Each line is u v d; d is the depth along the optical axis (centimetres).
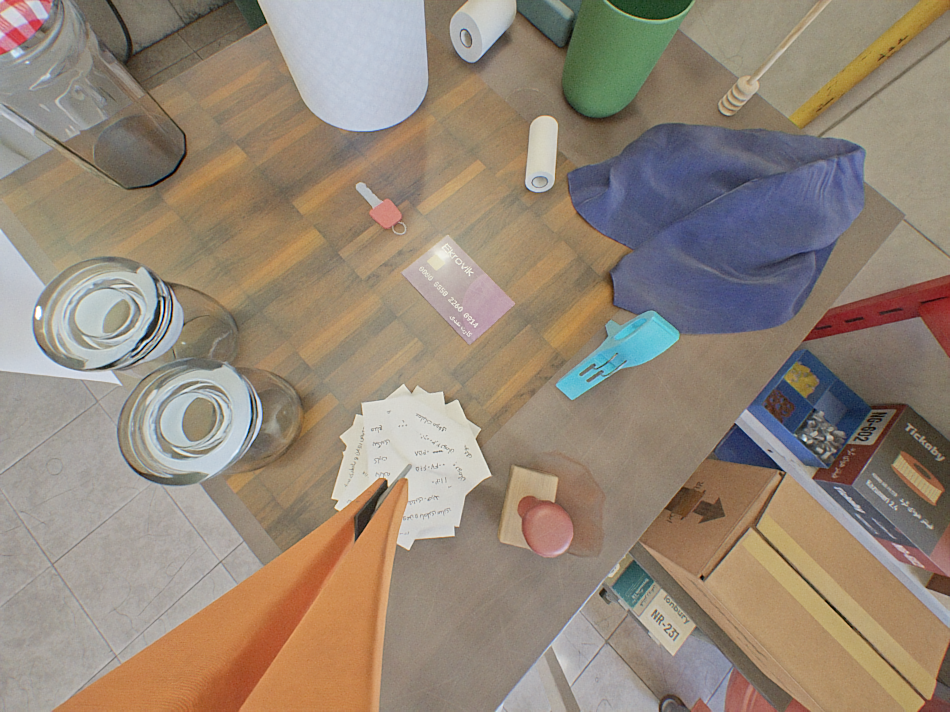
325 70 25.0
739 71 50.0
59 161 27.9
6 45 17.7
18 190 27.2
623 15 23.2
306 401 25.2
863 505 61.1
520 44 33.5
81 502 85.4
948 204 43.7
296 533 23.3
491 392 26.1
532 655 22.8
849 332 63.4
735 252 29.1
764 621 37.3
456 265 28.0
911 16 34.5
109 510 85.4
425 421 22.8
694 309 28.6
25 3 17.7
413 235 28.5
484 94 31.9
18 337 54.8
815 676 36.5
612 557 24.3
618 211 29.8
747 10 45.3
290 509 23.6
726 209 28.2
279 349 25.8
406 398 23.0
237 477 23.8
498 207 29.5
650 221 30.0
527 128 31.4
